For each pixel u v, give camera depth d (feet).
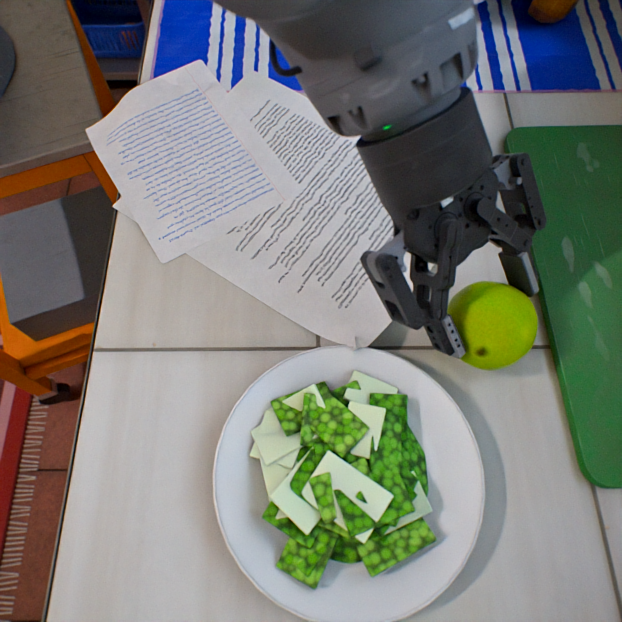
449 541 1.107
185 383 1.307
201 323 1.376
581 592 1.114
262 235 1.487
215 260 1.453
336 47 0.821
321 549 1.078
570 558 1.142
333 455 1.110
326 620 1.033
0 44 2.018
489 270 1.442
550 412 1.276
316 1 0.714
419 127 0.908
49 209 3.425
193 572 1.130
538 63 1.774
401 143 0.929
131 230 1.497
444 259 1.065
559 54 1.792
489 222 1.094
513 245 1.175
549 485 1.205
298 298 1.403
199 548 1.150
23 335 3.409
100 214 3.408
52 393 3.711
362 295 1.404
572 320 1.340
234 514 1.126
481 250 1.469
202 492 1.199
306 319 1.373
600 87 1.728
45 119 1.964
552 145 1.581
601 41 1.820
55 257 3.273
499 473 1.216
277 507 1.100
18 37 2.151
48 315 3.169
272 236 1.486
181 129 1.651
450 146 0.928
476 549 1.149
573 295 1.370
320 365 1.269
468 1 0.839
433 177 0.952
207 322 1.377
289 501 1.083
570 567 1.134
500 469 1.220
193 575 1.128
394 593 1.066
